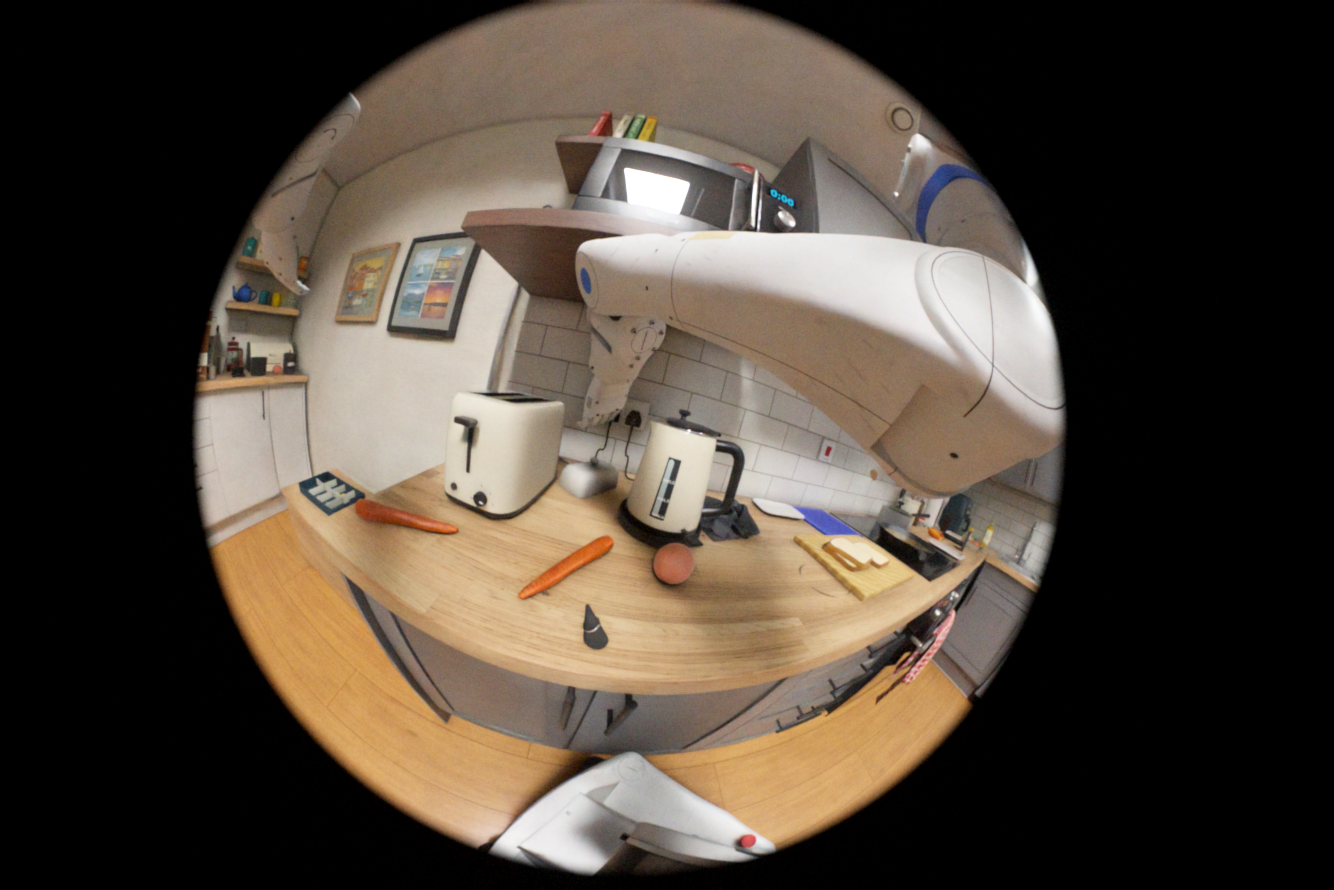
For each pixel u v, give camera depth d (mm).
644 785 173
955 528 628
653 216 312
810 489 789
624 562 330
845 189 301
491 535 298
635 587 282
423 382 691
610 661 168
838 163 272
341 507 494
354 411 692
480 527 305
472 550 255
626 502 482
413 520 233
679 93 342
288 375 475
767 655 182
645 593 274
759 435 744
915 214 59
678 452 386
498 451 315
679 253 122
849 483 795
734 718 272
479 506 313
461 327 664
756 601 279
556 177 566
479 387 703
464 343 674
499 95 303
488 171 534
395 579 155
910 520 579
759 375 708
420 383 691
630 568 320
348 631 346
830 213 319
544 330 670
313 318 567
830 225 327
